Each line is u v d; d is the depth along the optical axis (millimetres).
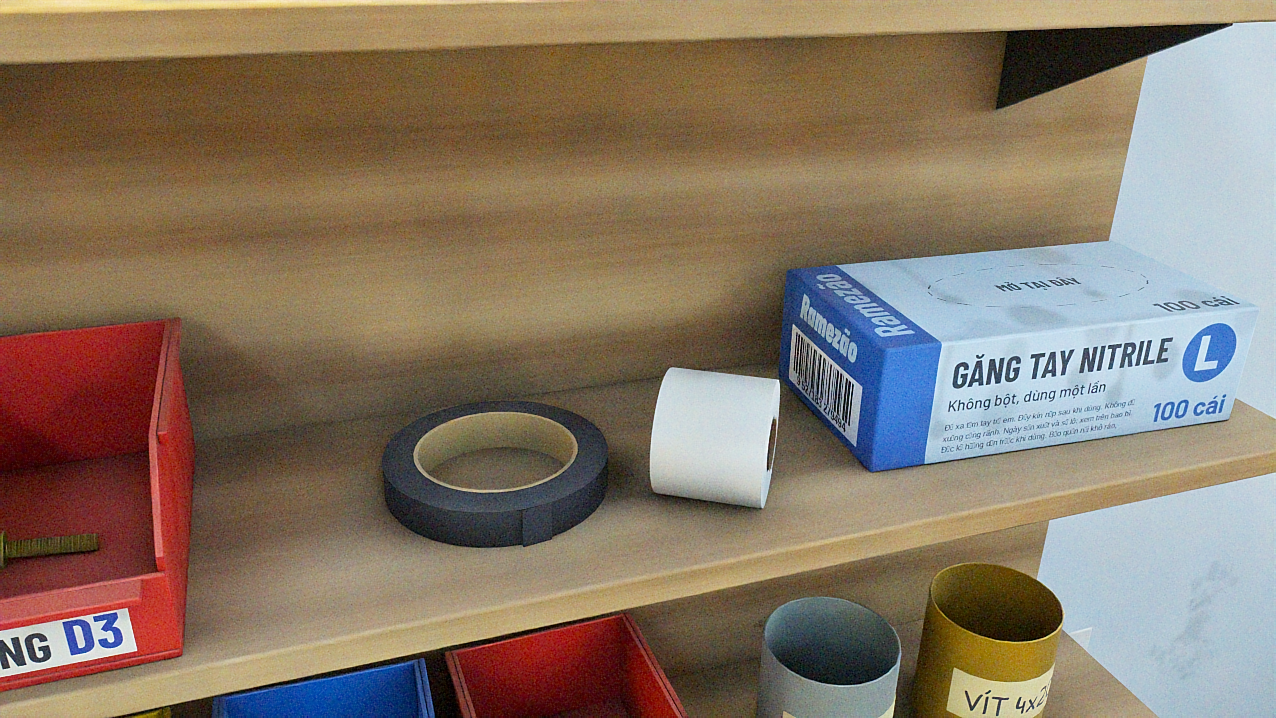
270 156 513
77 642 386
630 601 457
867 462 538
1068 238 705
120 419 526
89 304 513
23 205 486
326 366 566
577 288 597
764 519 497
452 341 585
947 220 665
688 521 494
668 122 575
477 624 434
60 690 386
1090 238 711
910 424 531
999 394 539
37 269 498
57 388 510
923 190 650
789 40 580
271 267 535
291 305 546
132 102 484
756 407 476
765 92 588
